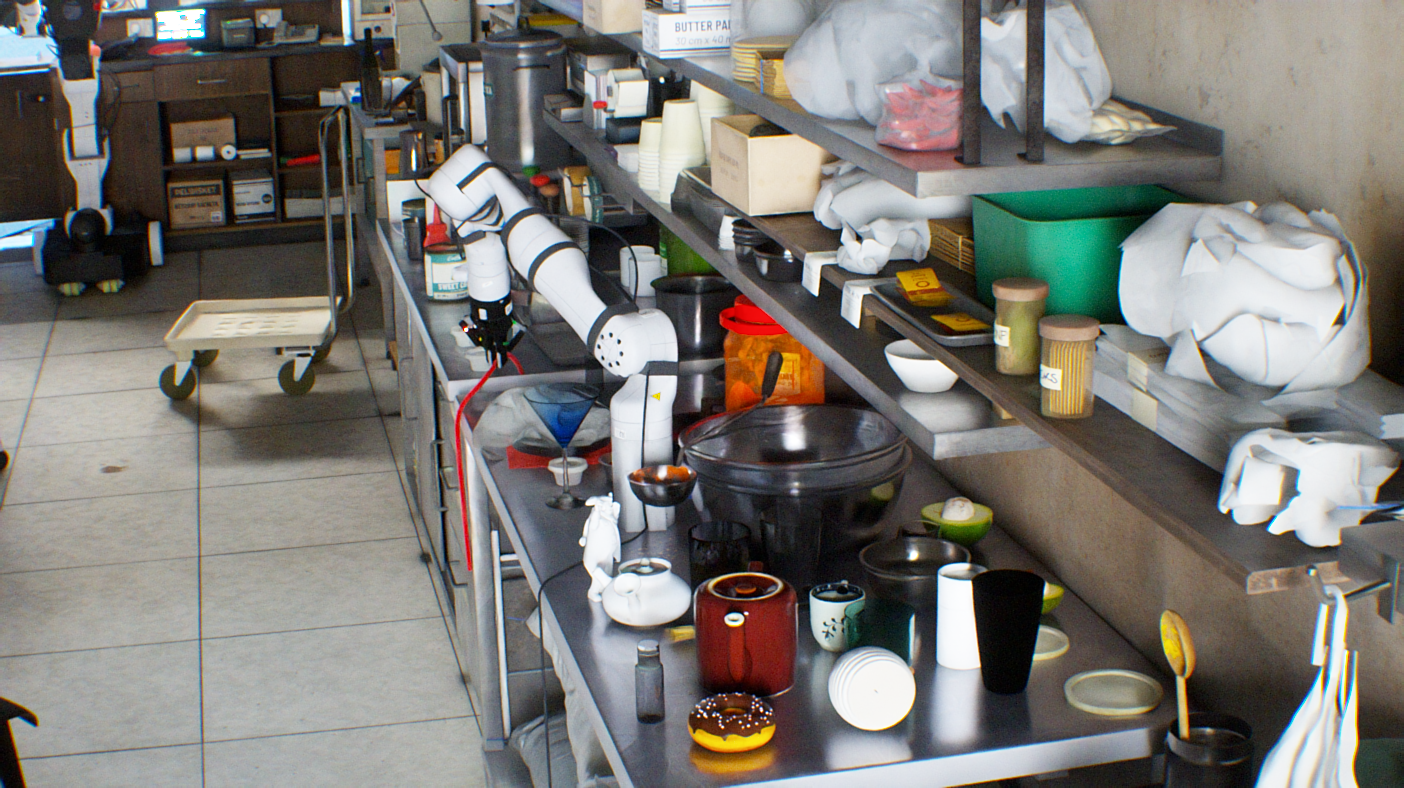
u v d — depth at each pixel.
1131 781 2.687
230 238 9.442
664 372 3.053
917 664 2.602
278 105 9.557
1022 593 2.525
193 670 4.720
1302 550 1.616
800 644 2.675
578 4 4.223
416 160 6.309
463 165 3.205
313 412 6.772
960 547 2.824
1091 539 2.762
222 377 7.224
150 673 4.703
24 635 4.929
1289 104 2.124
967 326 2.277
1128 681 2.518
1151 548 2.573
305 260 9.100
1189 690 2.492
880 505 2.967
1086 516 2.773
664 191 3.551
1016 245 2.291
